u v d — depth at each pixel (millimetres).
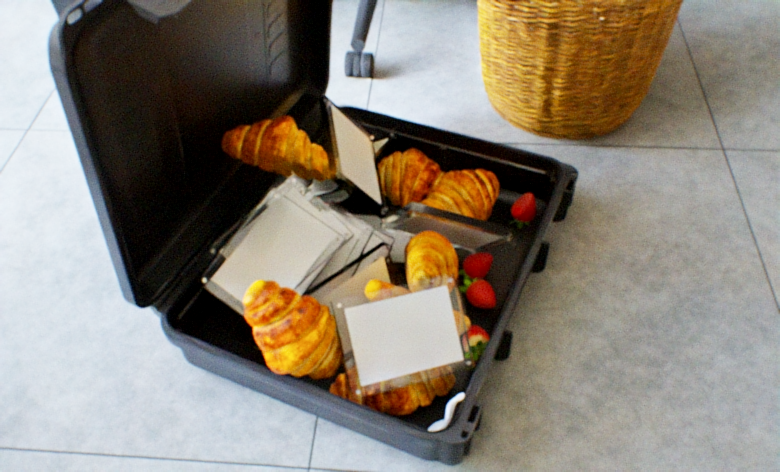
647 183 1176
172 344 907
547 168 1097
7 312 1042
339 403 824
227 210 1007
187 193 965
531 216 1091
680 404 908
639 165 1205
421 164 1115
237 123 1020
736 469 849
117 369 971
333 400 827
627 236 1100
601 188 1172
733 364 944
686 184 1171
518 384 935
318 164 957
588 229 1112
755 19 1489
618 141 1247
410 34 1495
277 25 1017
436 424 838
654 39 1122
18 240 1138
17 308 1046
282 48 1061
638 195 1158
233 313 1022
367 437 892
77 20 606
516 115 1245
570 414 904
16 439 906
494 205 1148
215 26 874
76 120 657
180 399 937
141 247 910
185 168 935
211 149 979
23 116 1352
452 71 1402
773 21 1482
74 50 618
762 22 1481
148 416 922
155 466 876
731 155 1214
